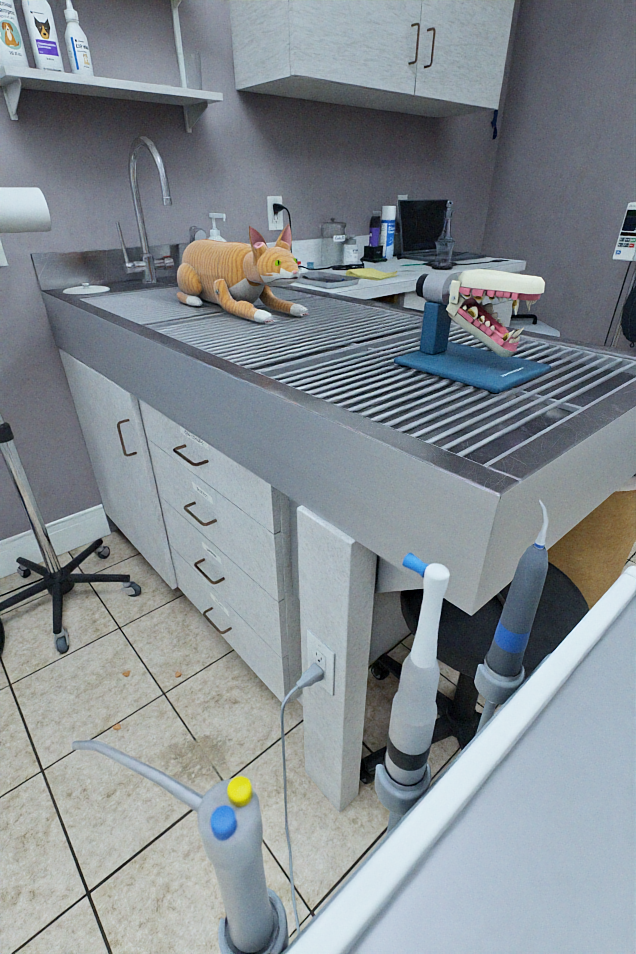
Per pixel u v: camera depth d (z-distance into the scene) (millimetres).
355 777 1033
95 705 1282
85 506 1822
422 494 537
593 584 1178
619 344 2447
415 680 233
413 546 579
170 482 1227
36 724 1237
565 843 194
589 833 197
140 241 1491
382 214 2137
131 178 1401
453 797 198
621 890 181
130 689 1323
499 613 863
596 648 277
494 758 212
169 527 1369
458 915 175
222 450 886
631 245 1881
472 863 188
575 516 672
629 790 211
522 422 618
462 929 171
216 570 1197
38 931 891
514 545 547
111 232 1518
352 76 1517
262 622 1086
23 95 1259
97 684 1337
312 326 1081
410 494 552
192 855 991
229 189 1709
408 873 181
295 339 980
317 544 727
